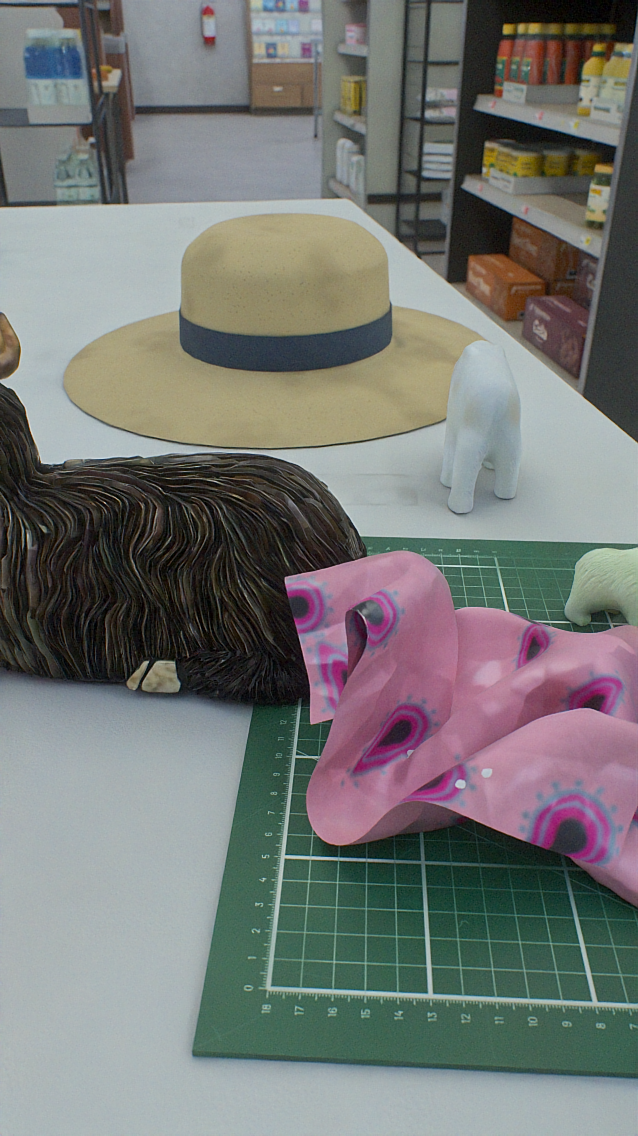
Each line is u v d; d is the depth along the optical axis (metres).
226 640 0.371
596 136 2.221
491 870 0.308
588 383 2.296
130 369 0.725
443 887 0.302
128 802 0.339
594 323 2.211
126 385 0.699
